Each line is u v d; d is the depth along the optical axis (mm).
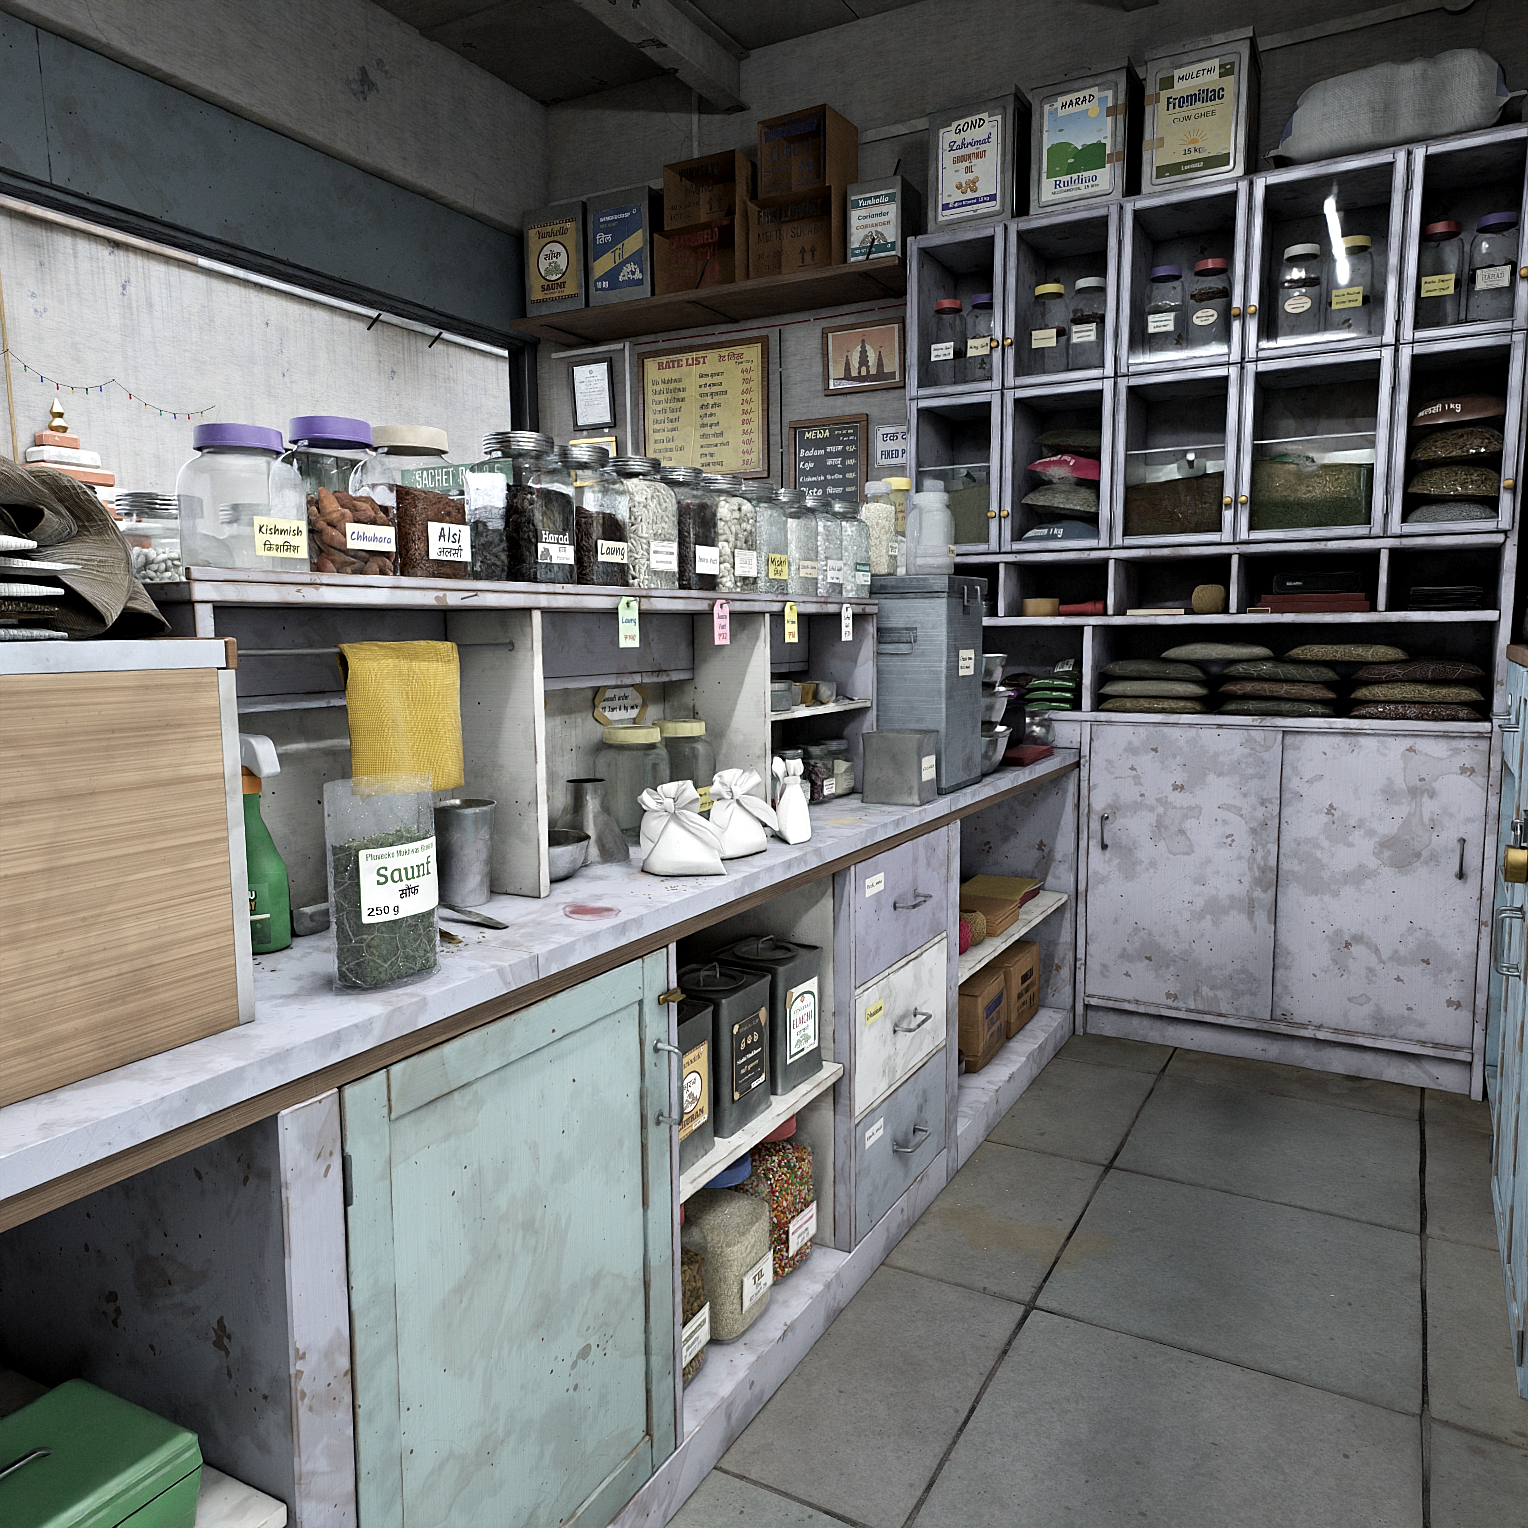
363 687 1200
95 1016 875
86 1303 1084
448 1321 1121
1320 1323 1885
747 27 3559
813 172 3608
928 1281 2002
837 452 3688
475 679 1444
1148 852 3049
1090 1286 1986
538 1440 1251
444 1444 1125
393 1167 1048
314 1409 974
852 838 1856
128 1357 1061
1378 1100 2754
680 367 3925
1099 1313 1909
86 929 866
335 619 1311
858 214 3382
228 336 7061
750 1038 1680
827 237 3618
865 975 1937
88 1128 793
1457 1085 2792
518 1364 1215
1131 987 3108
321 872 1387
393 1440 1058
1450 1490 1532
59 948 849
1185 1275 2019
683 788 1527
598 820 1649
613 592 1524
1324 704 2845
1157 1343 1833
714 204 3777
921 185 3482
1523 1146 1708
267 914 1192
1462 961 2749
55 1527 844
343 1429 1002
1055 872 3126
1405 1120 2643
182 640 921
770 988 1771
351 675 1187
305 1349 962
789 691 2003
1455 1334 1859
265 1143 940
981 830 3213
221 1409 1003
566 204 3785
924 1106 2211
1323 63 2966
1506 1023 2069
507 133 3925
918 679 2280
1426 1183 2351
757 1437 1626
